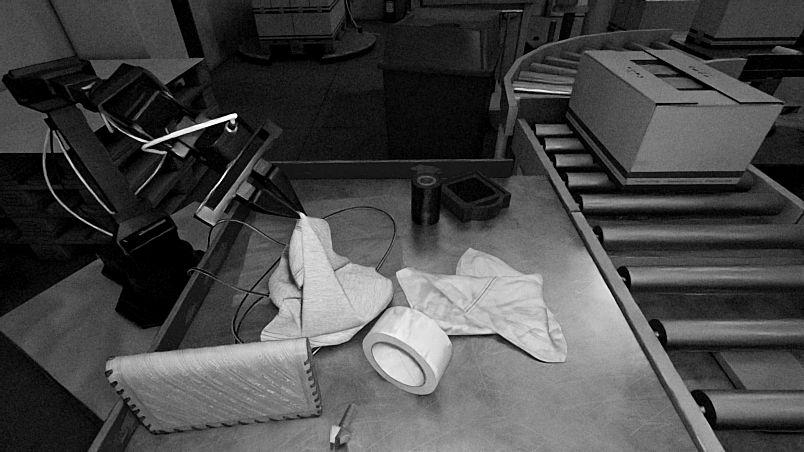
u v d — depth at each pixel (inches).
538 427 18.82
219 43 170.34
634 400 19.75
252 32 207.45
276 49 177.33
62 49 91.74
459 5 89.87
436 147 76.66
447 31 63.94
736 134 30.60
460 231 30.78
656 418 19.01
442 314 23.85
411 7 219.35
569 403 19.71
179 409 17.88
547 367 21.32
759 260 31.87
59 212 64.93
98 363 26.97
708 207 33.19
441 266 27.73
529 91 57.68
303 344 16.66
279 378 17.29
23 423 47.87
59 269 69.67
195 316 24.67
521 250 28.87
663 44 75.79
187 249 31.35
